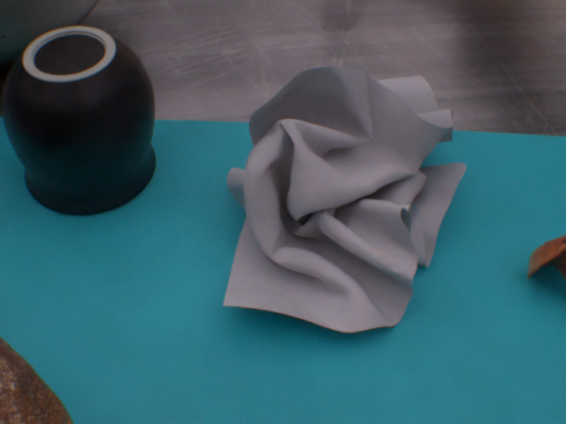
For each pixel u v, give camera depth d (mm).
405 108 375
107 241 387
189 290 368
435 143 373
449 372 341
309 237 379
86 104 355
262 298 351
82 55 367
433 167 409
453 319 360
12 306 359
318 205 355
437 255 386
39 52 369
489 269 380
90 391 330
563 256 356
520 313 363
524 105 473
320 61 496
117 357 343
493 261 384
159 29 517
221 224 397
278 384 336
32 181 399
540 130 458
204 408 327
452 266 381
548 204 411
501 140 444
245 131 443
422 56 503
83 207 395
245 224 396
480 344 351
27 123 359
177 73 485
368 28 522
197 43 506
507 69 497
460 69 495
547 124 462
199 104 465
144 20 524
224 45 505
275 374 339
